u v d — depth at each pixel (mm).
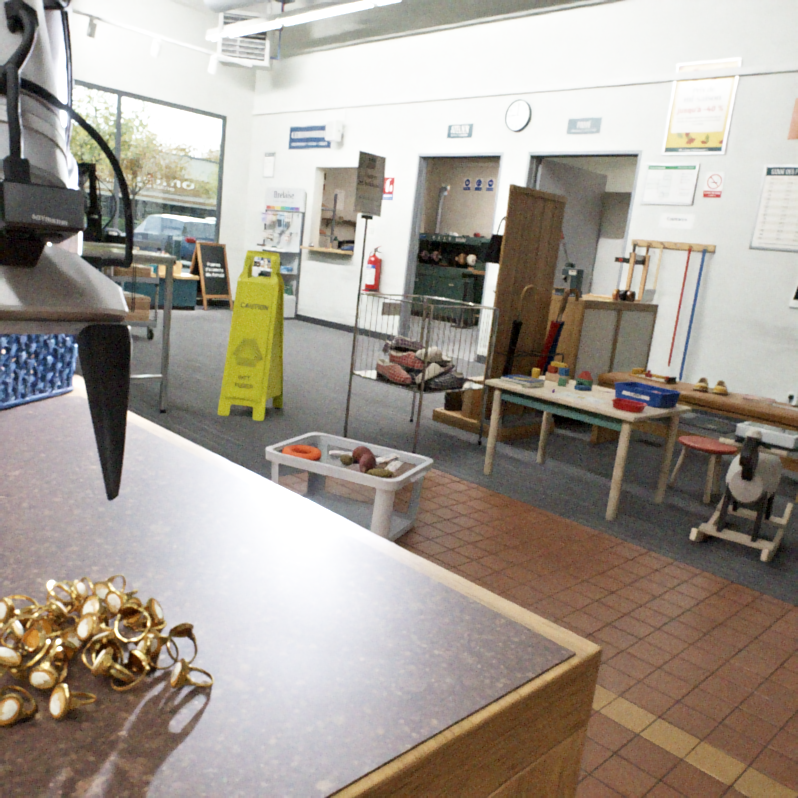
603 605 2378
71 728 347
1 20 447
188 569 523
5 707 341
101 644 400
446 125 7873
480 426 4268
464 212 12535
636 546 2939
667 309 6293
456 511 3106
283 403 4777
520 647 468
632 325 5273
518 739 427
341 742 359
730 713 1856
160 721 359
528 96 7132
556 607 2326
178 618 456
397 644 455
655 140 6273
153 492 666
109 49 8781
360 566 560
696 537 2926
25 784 310
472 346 9187
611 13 6479
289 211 9820
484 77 7484
